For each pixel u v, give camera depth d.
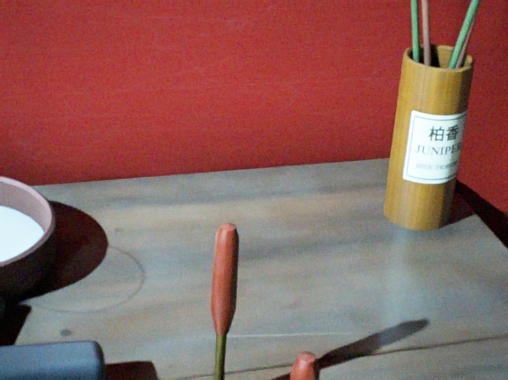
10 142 0.651
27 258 0.553
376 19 0.682
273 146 0.702
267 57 0.673
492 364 0.540
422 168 0.628
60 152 0.663
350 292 0.586
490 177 0.761
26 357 0.482
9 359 0.480
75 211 0.639
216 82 0.671
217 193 0.668
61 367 0.480
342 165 0.710
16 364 0.478
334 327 0.558
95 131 0.663
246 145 0.696
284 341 0.545
